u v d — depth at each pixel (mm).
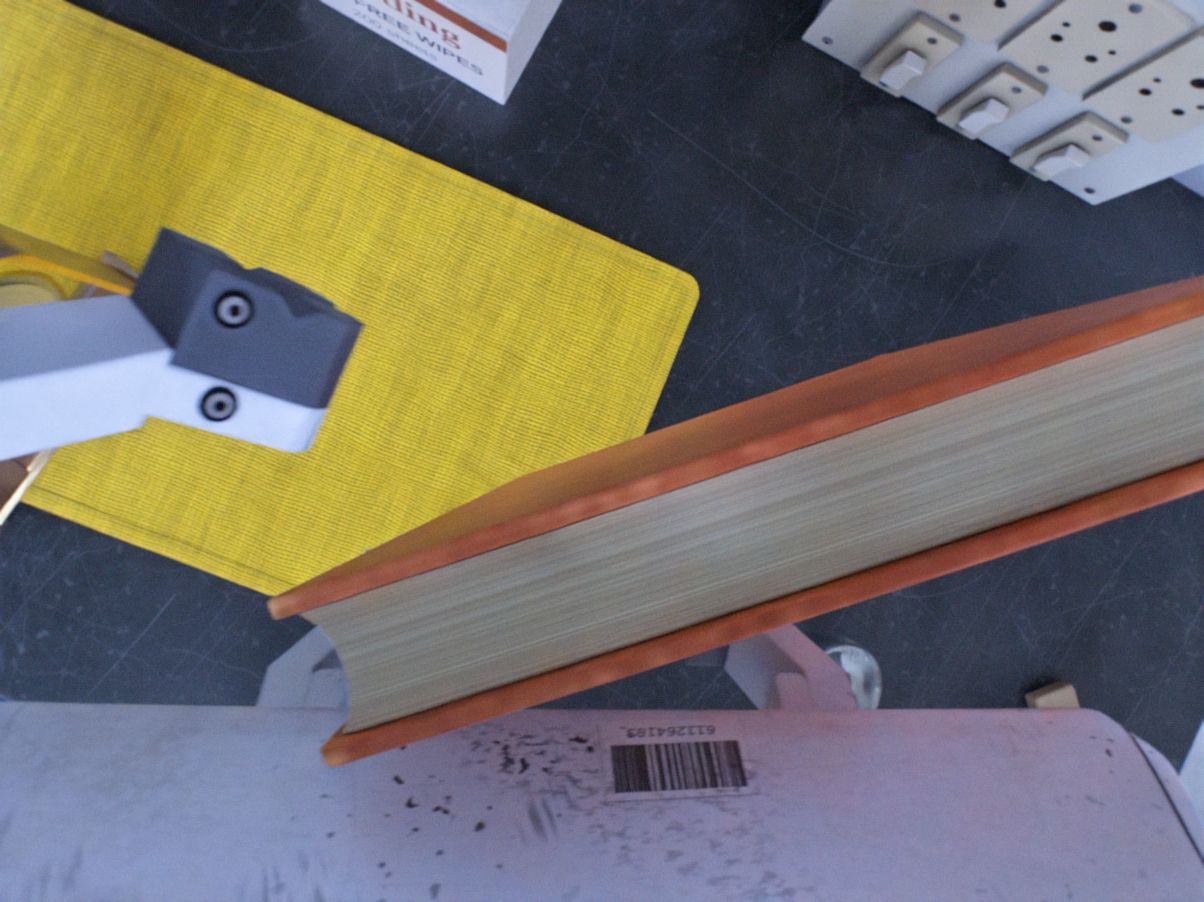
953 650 505
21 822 119
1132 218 515
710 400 482
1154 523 521
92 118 432
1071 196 509
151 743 130
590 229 471
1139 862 124
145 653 445
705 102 478
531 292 464
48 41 428
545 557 111
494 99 462
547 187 468
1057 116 446
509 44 397
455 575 112
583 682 109
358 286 451
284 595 110
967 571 505
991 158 502
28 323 79
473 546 109
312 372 86
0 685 435
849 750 137
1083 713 146
